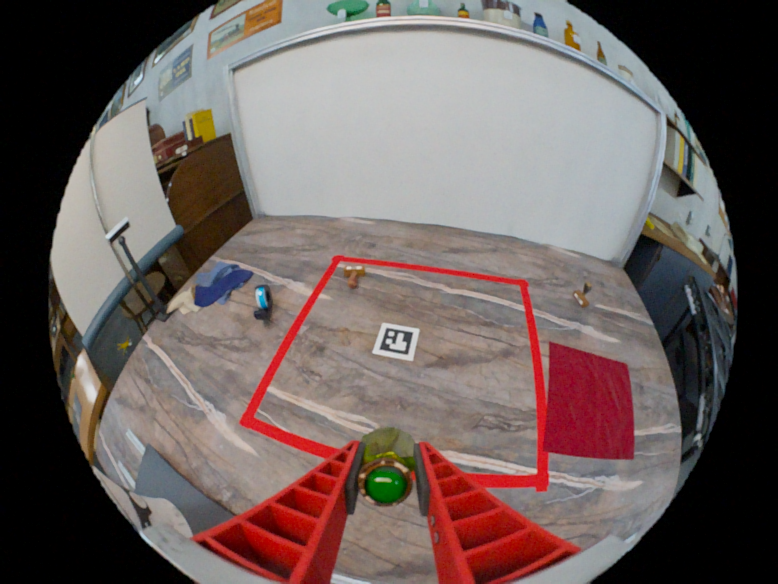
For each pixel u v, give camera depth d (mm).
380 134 690
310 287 651
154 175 610
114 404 329
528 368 464
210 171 1052
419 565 218
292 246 803
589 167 566
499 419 394
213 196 1136
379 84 567
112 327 1426
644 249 864
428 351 507
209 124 984
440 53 460
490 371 467
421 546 244
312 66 535
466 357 493
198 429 357
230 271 675
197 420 370
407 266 707
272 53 487
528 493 287
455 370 473
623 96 321
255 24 621
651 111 277
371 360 494
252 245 827
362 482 56
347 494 50
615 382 407
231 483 295
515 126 568
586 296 613
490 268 701
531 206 738
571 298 608
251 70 534
